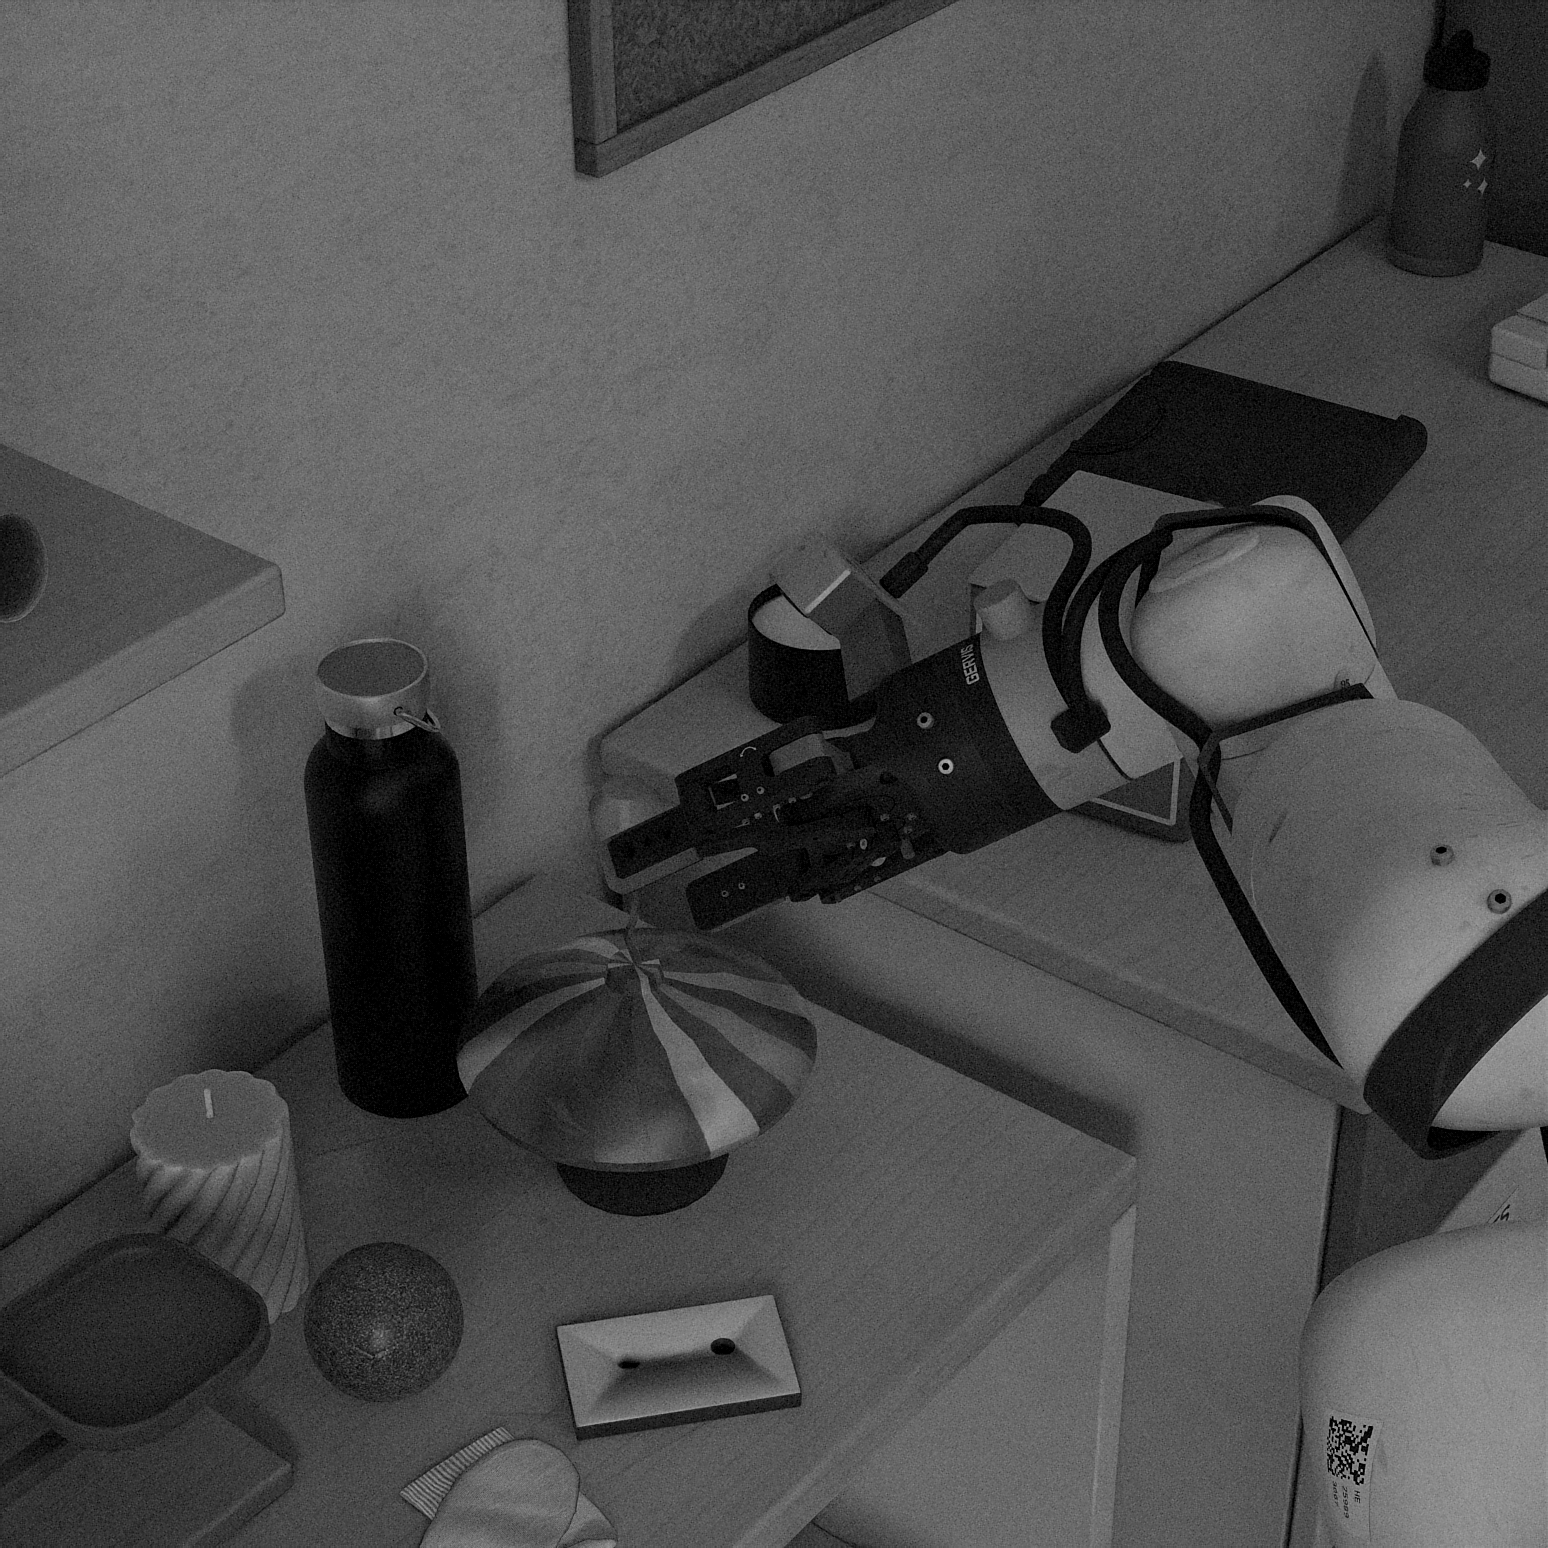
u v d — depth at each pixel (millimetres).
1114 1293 1542
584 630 1682
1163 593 1052
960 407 1916
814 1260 1449
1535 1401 738
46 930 1427
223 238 1363
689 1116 1403
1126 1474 1729
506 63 1471
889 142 1752
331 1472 1342
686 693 1742
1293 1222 1552
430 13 1418
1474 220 2159
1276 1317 1592
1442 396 2032
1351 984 809
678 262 1634
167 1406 1255
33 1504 1304
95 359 1328
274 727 1505
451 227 1481
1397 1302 754
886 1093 1548
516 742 1668
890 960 1652
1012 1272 1442
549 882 1696
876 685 1190
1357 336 2104
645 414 1658
